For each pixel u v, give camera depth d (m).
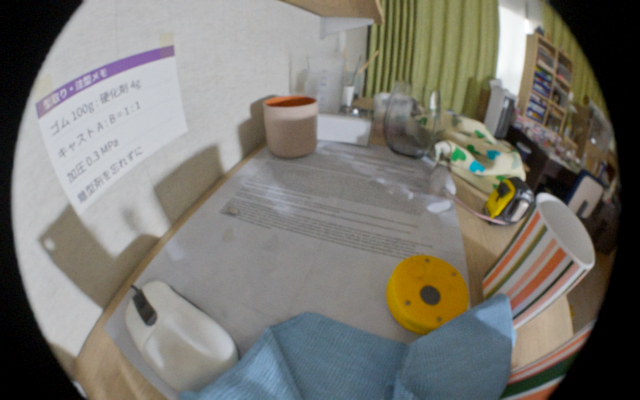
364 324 0.136
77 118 0.076
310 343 0.117
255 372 0.093
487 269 0.159
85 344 0.074
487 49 0.941
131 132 0.135
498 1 0.604
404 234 0.205
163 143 0.176
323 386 0.094
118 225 0.138
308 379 0.098
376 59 1.369
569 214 0.090
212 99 0.227
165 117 0.169
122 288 0.136
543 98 0.737
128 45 0.095
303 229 0.211
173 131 0.184
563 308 0.095
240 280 0.164
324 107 0.399
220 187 0.263
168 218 0.204
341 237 0.203
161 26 0.116
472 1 0.750
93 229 0.110
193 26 0.152
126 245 0.149
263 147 0.353
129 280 0.145
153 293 0.112
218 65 0.215
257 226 0.212
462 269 0.167
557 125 0.750
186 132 0.204
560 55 0.462
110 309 0.115
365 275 0.170
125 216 0.146
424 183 0.276
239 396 0.070
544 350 0.073
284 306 0.148
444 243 0.193
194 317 0.105
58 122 0.059
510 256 0.118
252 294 0.154
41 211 0.055
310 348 0.114
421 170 0.303
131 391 0.065
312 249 0.192
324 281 0.166
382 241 0.199
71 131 0.074
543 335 0.086
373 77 1.453
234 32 0.214
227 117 0.266
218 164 0.274
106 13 0.055
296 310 0.146
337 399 0.087
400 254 0.186
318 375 0.100
